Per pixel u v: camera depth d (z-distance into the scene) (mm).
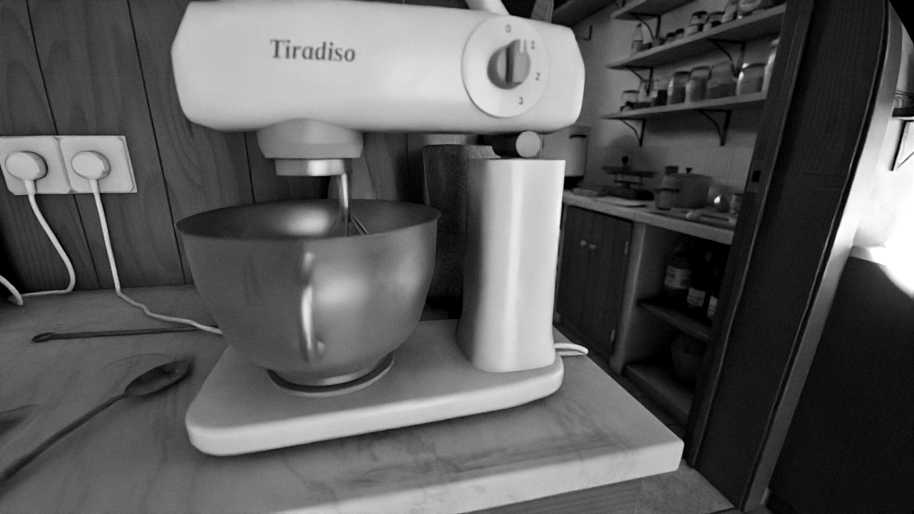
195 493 257
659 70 2298
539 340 353
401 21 251
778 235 1081
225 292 249
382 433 315
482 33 260
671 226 1577
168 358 424
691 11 2052
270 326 254
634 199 2221
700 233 1441
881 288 930
